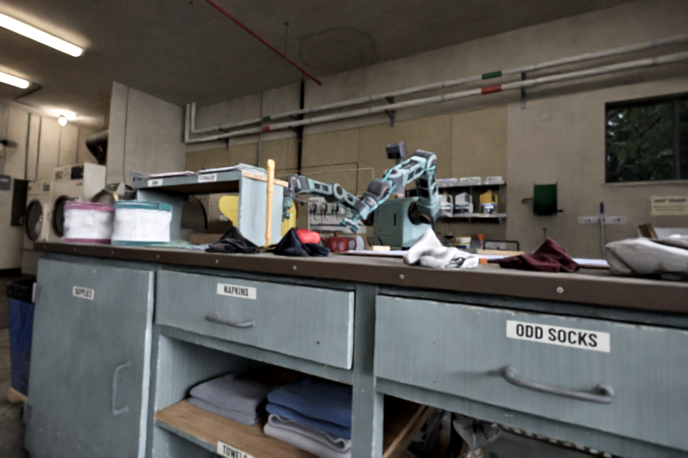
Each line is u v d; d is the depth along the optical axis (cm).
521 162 378.0
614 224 335.1
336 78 503.2
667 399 42.5
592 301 45.2
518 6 351.2
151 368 95.6
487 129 396.7
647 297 42.6
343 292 65.6
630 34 337.7
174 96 606.6
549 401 48.5
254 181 132.9
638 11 335.7
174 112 644.5
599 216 341.3
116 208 117.5
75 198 521.2
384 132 460.1
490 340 52.6
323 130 509.1
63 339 116.8
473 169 401.7
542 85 372.4
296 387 90.0
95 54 473.8
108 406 101.3
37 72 533.3
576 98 356.5
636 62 317.9
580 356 47.0
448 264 59.1
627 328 44.8
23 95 620.8
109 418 100.7
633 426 43.9
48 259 126.8
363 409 63.9
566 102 360.6
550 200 334.5
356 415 64.5
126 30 415.7
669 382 42.5
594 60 350.8
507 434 93.4
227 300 80.5
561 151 360.2
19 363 155.8
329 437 77.2
